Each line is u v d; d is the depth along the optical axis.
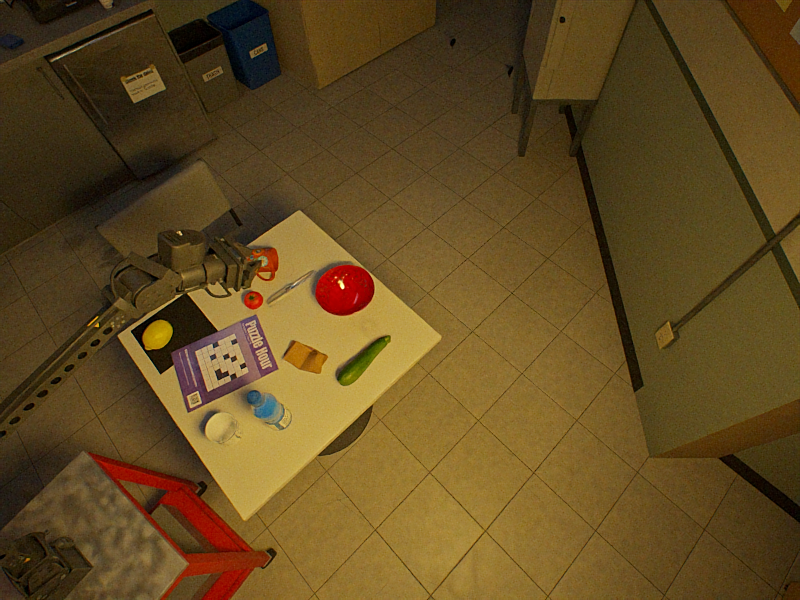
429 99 3.081
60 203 2.522
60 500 1.101
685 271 1.590
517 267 2.337
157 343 1.293
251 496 1.119
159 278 0.795
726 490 1.752
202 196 1.722
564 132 2.875
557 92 2.361
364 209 2.571
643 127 1.900
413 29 3.431
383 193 2.632
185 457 1.875
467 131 2.899
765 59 1.178
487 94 3.096
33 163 2.241
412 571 1.642
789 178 1.121
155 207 1.603
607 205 2.283
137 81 2.321
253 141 2.901
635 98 1.971
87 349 0.729
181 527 1.453
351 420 1.215
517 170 2.705
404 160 2.772
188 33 2.865
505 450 1.860
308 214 2.561
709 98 1.447
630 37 2.011
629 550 1.656
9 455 1.891
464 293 2.262
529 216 2.514
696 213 1.524
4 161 2.143
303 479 1.820
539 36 2.263
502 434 1.895
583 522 1.711
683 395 1.593
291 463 1.158
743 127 1.289
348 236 2.471
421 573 1.638
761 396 1.214
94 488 1.114
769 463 1.607
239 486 1.132
